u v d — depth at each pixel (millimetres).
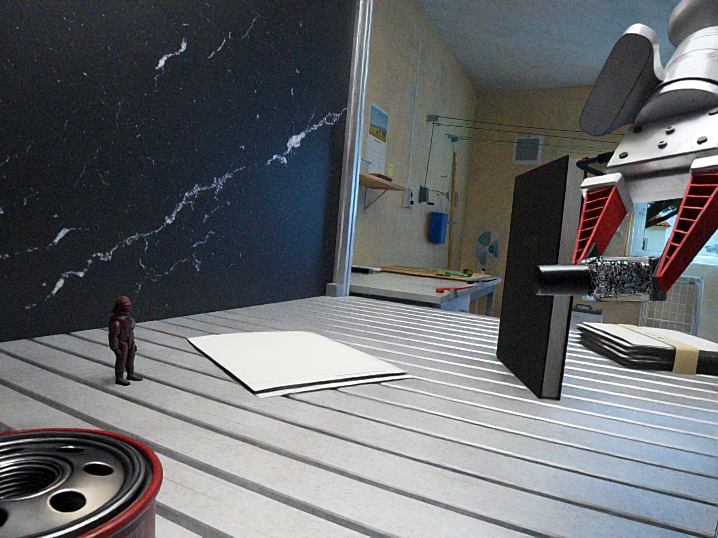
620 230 4564
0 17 571
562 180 577
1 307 617
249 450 390
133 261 802
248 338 748
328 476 360
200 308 958
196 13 858
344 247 1421
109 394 481
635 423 531
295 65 1152
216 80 925
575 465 410
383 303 1356
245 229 1057
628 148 328
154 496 168
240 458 375
